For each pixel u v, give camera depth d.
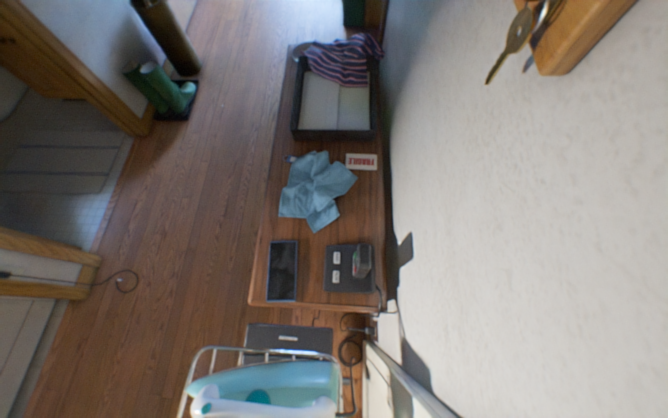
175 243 1.509
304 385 0.425
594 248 0.141
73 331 1.357
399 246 0.626
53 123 1.917
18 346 1.245
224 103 1.897
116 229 1.564
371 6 1.958
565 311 0.158
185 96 1.856
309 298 0.633
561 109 0.165
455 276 0.313
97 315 1.381
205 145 1.763
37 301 1.318
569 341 0.155
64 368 1.293
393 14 0.807
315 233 0.695
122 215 1.597
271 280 0.646
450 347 0.321
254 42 2.130
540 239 0.180
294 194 0.735
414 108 0.524
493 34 0.246
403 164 0.608
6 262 1.081
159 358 1.286
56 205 1.651
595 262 0.140
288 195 0.736
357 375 1.212
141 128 1.756
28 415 1.222
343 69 0.896
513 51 0.171
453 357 0.312
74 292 1.347
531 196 0.190
